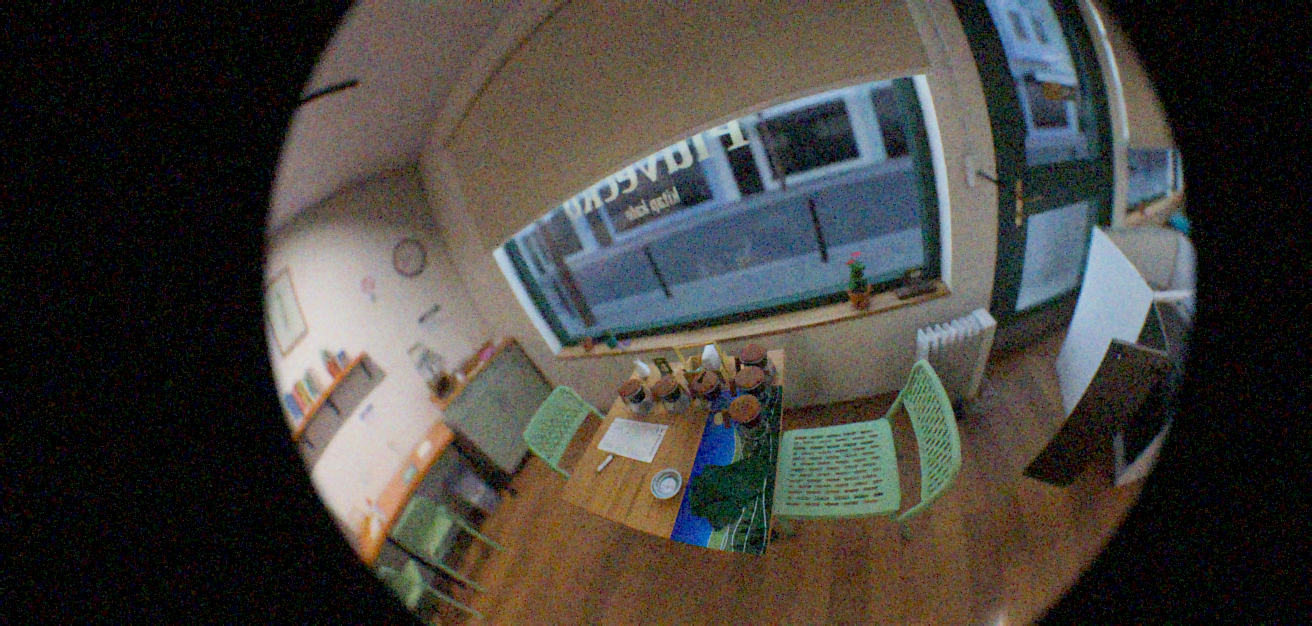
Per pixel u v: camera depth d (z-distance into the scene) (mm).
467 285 1765
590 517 1101
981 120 661
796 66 728
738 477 573
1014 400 839
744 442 673
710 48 743
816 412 1439
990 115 631
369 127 479
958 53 564
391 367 921
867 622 336
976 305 1007
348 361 497
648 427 823
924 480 495
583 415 1245
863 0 548
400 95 561
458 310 1677
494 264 1525
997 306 970
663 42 750
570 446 1709
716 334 1406
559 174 1069
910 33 566
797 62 721
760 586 638
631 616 517
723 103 834
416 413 1011
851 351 1265
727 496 518
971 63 564
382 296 961
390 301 1033
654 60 788
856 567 594
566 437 1099
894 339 1186
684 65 785
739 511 483
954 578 331
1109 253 356
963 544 444
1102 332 386
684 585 690
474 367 1521
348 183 561
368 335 774
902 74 645
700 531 456
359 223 748
